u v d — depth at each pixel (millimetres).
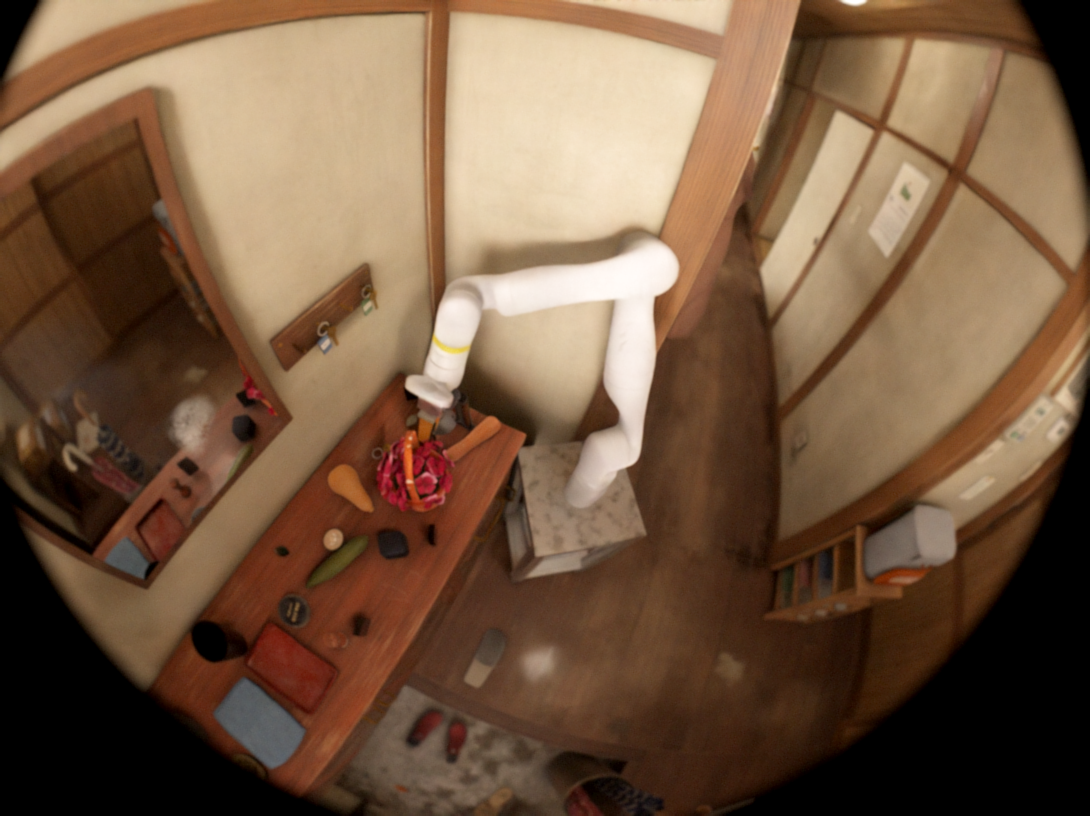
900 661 515
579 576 1282
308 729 279
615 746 684
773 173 3656
